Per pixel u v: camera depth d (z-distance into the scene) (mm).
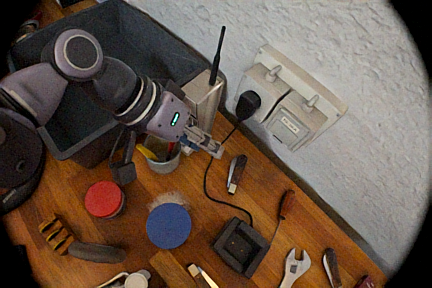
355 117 335
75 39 150
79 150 324
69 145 414
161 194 432
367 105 303
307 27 297
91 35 166
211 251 394
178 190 442
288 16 307
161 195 431
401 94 250
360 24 234
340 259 421
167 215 375
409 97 241
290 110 339
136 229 390
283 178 498
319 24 279
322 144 446
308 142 415
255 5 339
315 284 389
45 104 144
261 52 373
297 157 558
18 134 111
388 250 477
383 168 351
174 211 381
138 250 373
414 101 238
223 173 479
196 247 393
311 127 327
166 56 546
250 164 502
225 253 364
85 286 324
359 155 383
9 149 107
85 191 406
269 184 485
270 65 376
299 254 416
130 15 554
